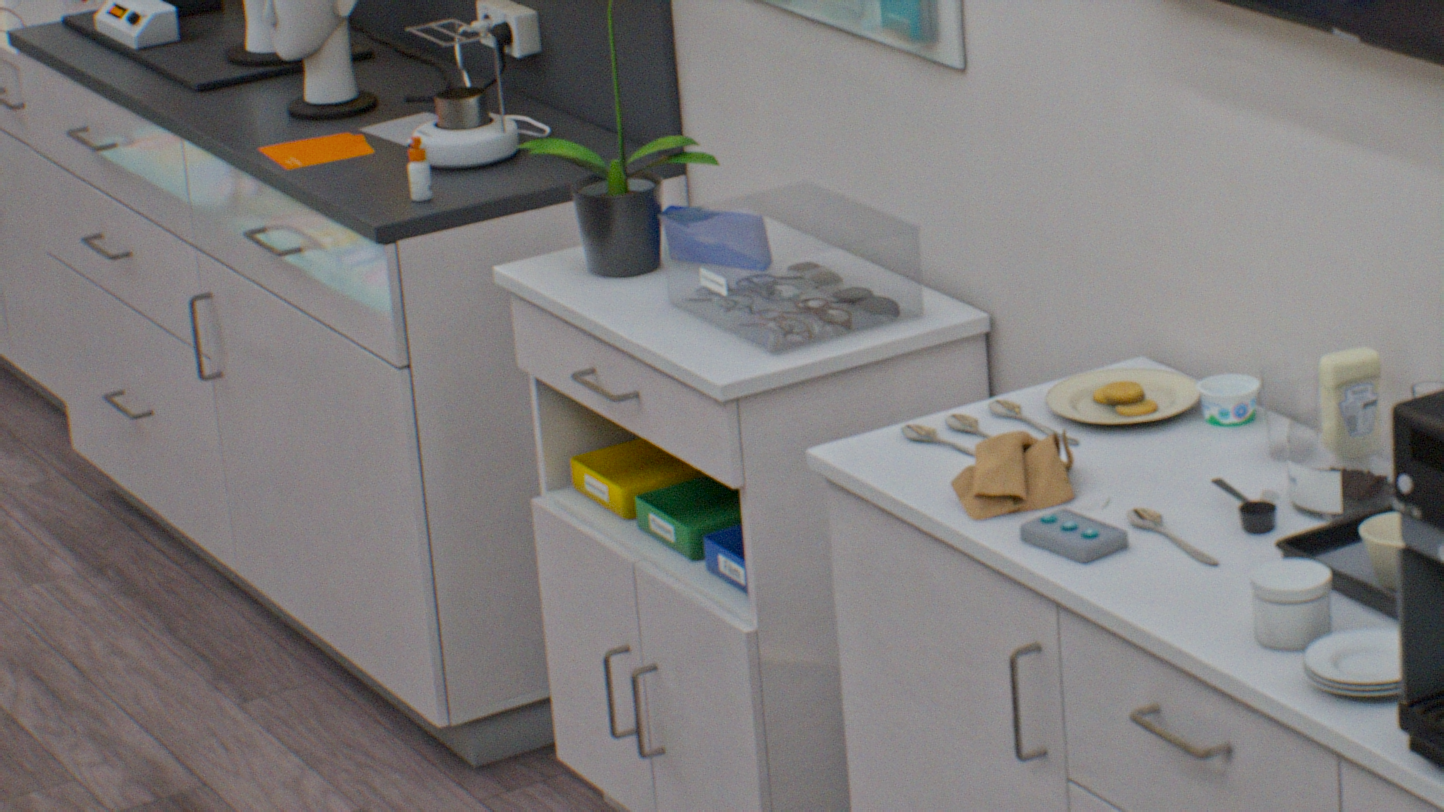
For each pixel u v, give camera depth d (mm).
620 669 5374
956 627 4347
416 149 5608
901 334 5031
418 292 5576
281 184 5797
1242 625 3966
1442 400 3576
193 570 6676
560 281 5329
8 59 7088
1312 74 4377
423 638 5736
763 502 4974
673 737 5271
